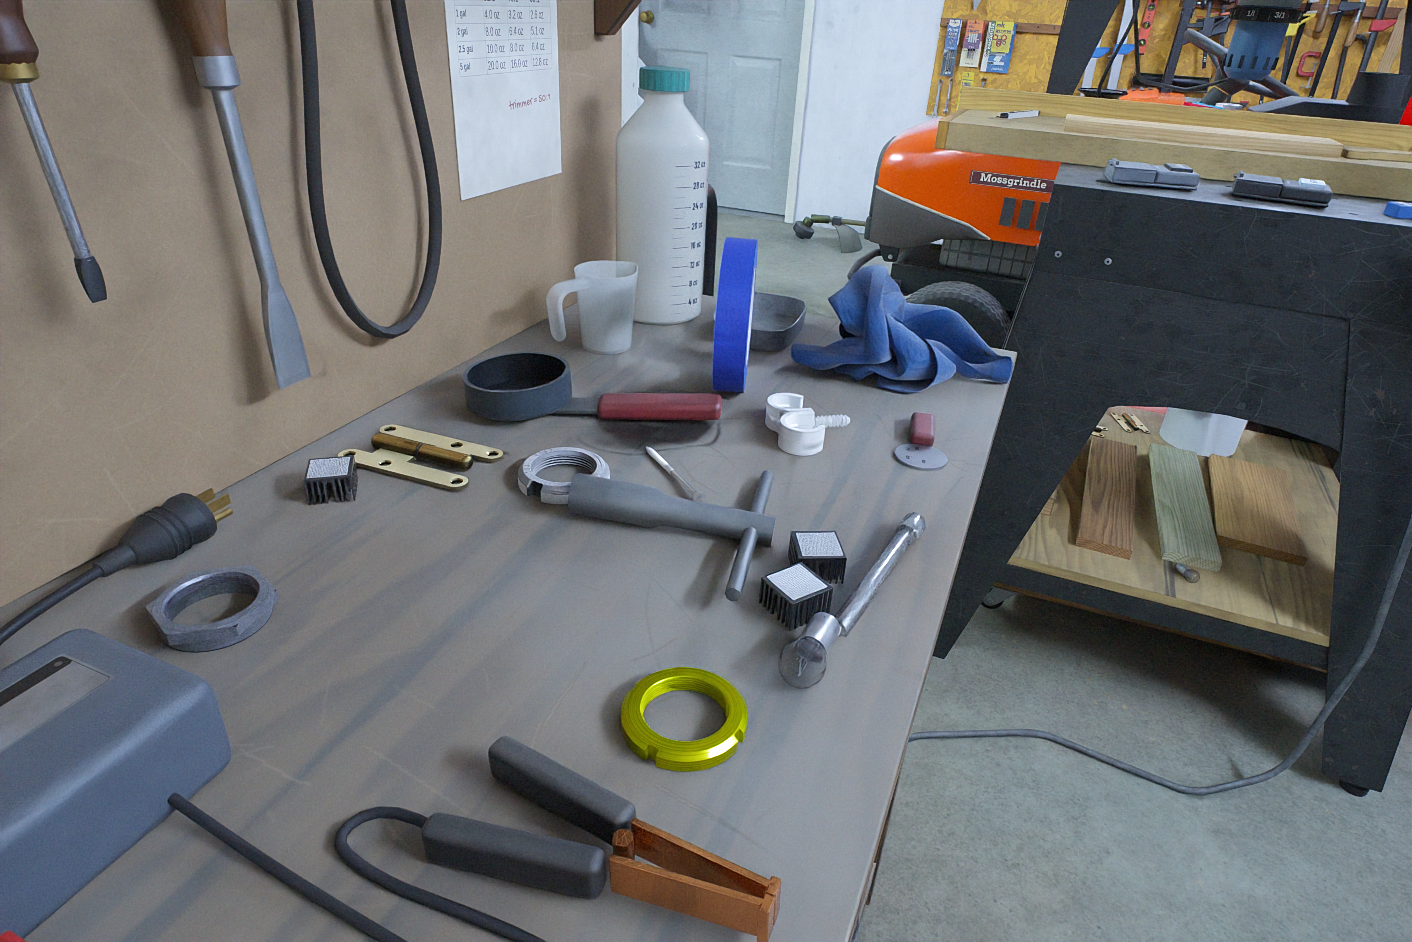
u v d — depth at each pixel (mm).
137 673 329
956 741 1446
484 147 688
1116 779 1392
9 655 400
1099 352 1304
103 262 433
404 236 628
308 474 522
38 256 405
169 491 498
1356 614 1289
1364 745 1348
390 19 569
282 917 296
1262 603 1383
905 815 1308
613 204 907
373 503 531
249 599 444
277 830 326
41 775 286
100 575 437
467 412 649
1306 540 1560
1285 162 1292
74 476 445
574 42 772
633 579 477
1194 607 1378
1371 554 1254
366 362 622
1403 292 1132
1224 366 1248
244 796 339
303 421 580
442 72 626
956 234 2527
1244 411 1258
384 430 607
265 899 302
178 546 462
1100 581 1423
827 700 402
